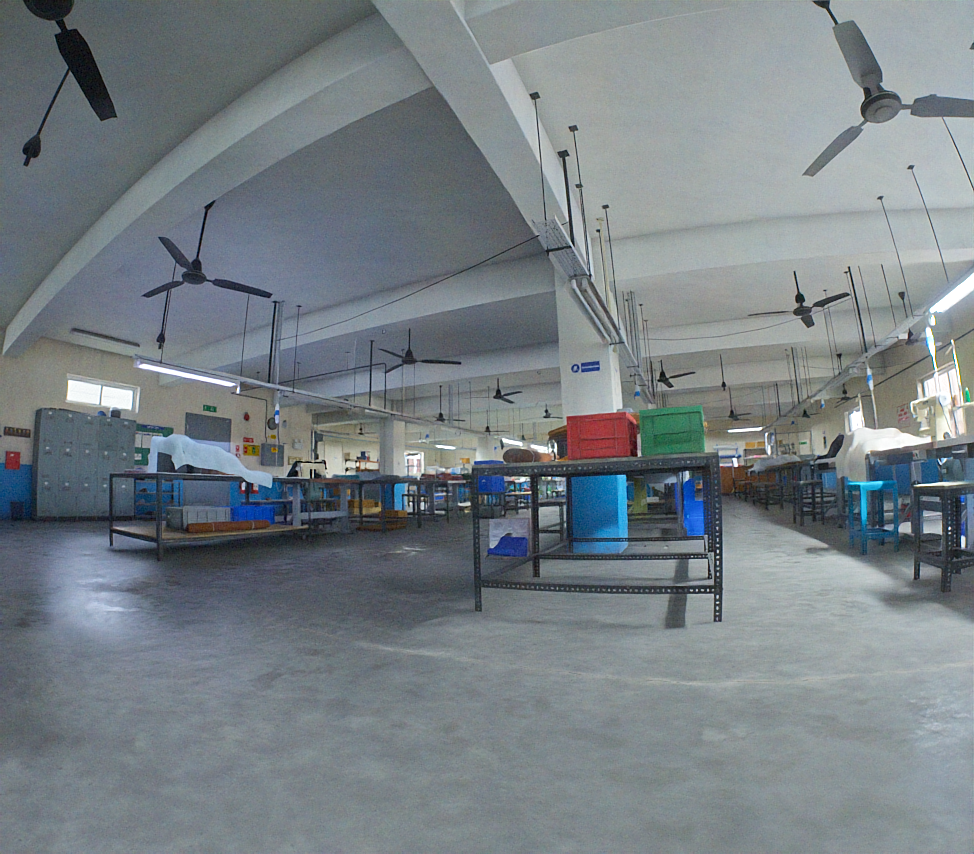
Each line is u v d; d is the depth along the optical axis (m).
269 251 4.370
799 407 7.681
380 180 3.414
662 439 2.105
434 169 3.324
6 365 5.096
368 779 0.839
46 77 1.625
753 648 1.470
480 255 4.810
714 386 9.643
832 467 4.856
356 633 1.913
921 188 2.881
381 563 3.844
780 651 1.393
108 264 3.279
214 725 0.981
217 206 3.452
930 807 0.463
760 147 2.863
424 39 1.678
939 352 5.669
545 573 3.304
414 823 0.698
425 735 1.054
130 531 3.625
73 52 1.064
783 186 3.300
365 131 2.826
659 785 0.778
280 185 3.317
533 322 6.966
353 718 1.127
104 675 1.122
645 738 0.982
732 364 9.463
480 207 3.893
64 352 6.081
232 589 2.594
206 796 0.682
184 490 8.288
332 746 0.967
